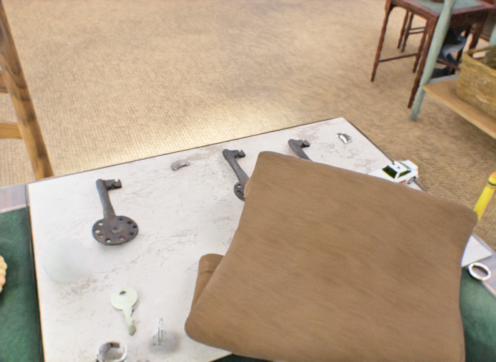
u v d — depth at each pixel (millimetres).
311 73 2358
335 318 352
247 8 3080
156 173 531
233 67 2383
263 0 3218
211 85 2223
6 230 458
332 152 575
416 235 420
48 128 1889
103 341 365
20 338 367
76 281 409
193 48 2551
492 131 1638
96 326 375
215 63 2412
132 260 430
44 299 393
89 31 2688
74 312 384
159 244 446
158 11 2981
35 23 2756
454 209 425
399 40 2609
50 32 2658
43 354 357
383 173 517
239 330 351
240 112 2037
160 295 400
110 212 462
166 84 2216
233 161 536
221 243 450
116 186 505
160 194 503
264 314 360
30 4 3004
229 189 513
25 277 414
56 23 2767
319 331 345
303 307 362
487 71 1654
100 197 484
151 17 2895
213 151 568
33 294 400
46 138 1834
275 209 438
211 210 486
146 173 531
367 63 2473
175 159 553
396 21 2982
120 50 2499
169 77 2273
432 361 336
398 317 365
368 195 430
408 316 367
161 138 1860
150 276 416
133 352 358
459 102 1792
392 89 2251
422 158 1810
